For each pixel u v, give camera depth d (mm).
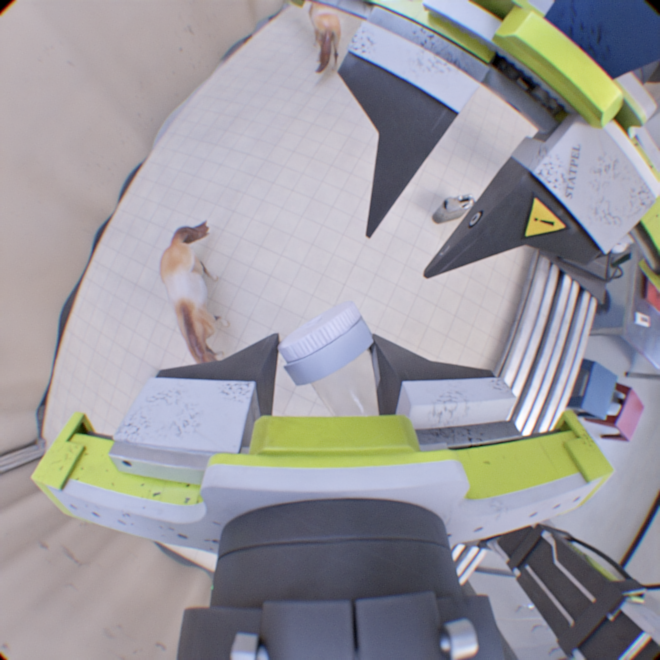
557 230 75
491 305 467
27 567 202
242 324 455
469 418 89
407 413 88
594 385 1142
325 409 456
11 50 99
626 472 1397
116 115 328
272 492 50
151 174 457
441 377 100
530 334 434
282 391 454
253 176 462
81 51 191
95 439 77
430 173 470
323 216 463
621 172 52
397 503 52
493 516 63
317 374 126
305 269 460
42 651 103
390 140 82
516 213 80
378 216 108
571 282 439
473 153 475
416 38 59
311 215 462
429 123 72
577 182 62
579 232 72
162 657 214
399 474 53
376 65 65
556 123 63
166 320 452
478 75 61
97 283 449
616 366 1408
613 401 1402
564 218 72
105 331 448
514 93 63
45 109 209
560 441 81
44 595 185
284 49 472
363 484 51
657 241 63
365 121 470
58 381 442
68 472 62
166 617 292
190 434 72
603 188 58
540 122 66
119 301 450
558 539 205
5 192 220
